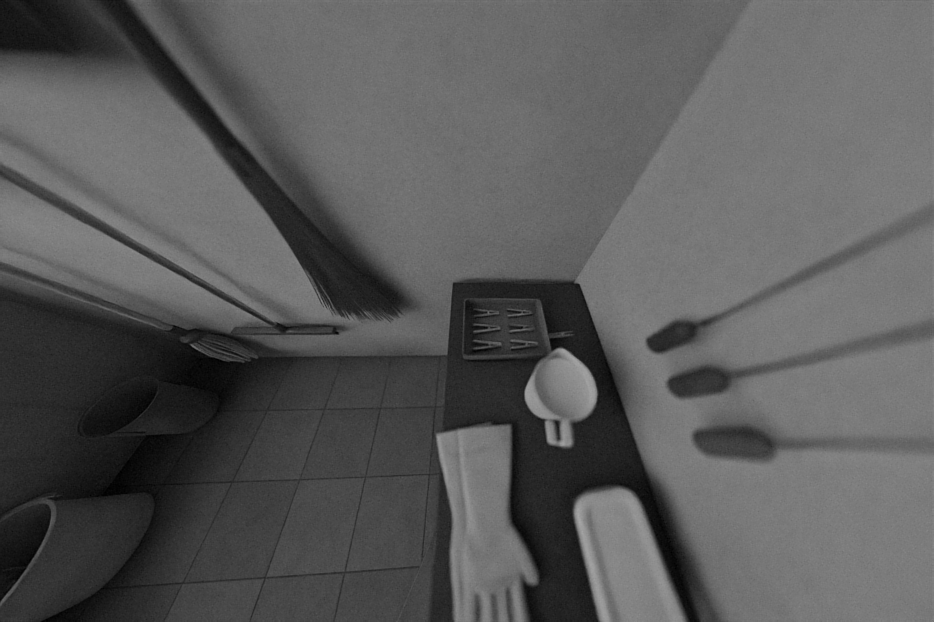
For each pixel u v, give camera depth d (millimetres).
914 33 143
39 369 686
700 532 291
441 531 324
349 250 535
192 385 1057
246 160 313
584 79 286
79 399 760
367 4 227
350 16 233
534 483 367
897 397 152
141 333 867
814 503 190
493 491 345
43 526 659
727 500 260
